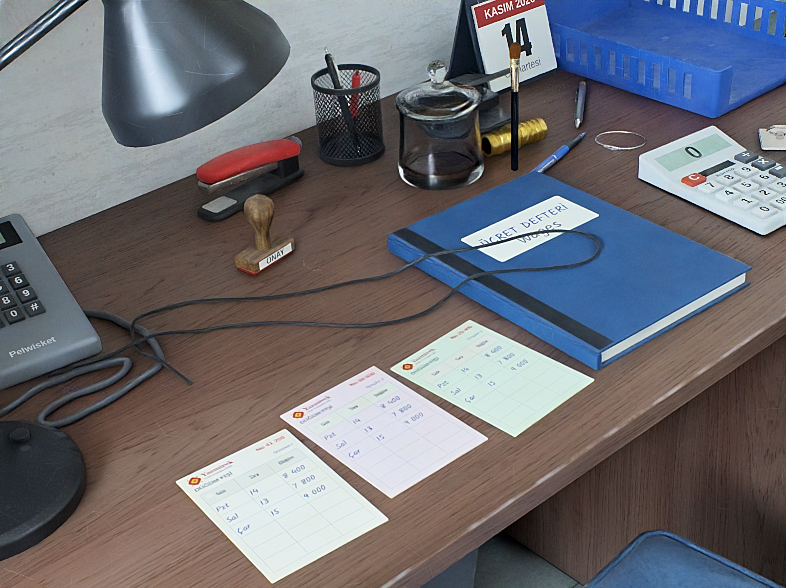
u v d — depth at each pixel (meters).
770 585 1.295
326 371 1.146
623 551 1.351
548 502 1.874
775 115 1.552
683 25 1.822
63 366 1.175
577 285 1.207
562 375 1.116
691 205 1.370
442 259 1.264
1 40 1.303
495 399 1.092
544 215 1.329
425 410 1.085
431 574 0.945
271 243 1.311
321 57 1.596
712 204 1.343
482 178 1.455
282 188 1.464
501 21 1.634
